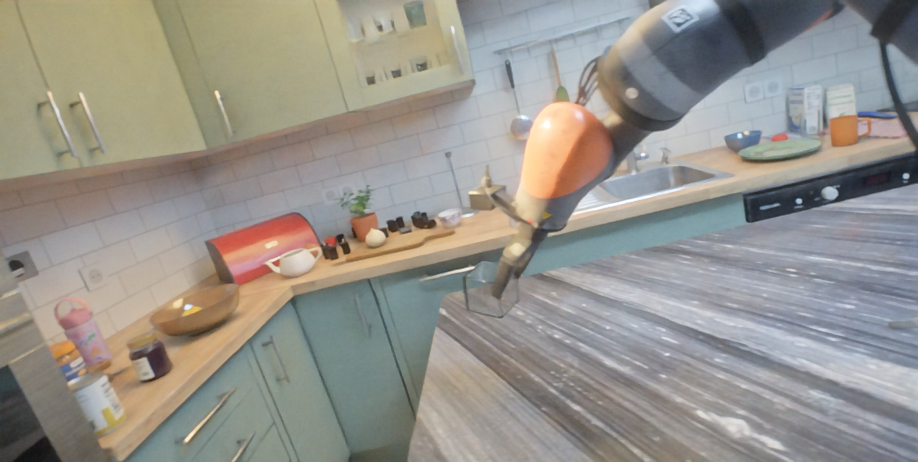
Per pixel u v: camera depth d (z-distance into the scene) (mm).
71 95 1187
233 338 1195
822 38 1905
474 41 1932
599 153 655
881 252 1029
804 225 1281
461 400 891
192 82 1668
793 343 805
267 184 2095
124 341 1391
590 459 670
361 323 1626
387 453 1815
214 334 1250
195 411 1054
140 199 1743
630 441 684
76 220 1461
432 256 1518
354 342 1645
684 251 1317
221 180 2094
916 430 572
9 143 997
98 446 787
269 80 1663
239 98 1680
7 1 1049
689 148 2026
